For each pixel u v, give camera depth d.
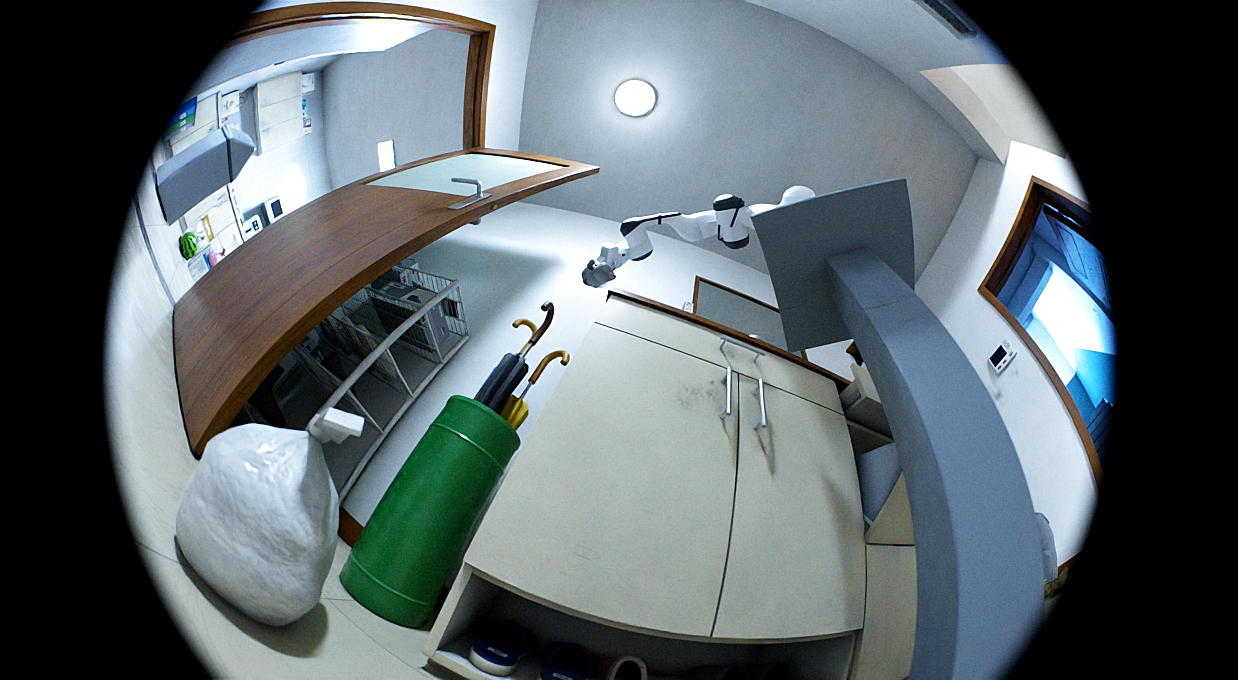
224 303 0.240
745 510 0.411
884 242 0.337
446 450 0.483
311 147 1.721
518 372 0.689
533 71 1.367
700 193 1.837
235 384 0.186
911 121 0.683
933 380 0.165
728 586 0.321
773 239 0.436
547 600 0.296
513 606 0.486
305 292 0.345
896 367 0.211
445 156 1.190
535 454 0.427
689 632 0.270
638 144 1.696
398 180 0.865
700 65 1.120
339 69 1.034
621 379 0.563
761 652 0.425
